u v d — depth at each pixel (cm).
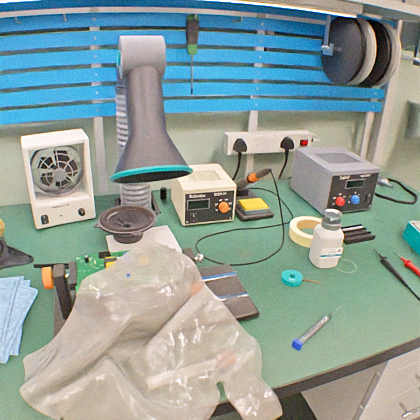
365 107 119.9
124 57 63.7
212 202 88.8
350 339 59.3
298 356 56.0
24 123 94.5
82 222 89.8
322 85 111.3
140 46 64.3
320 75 109.4
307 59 105.7
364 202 100.1
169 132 109.1
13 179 100.2
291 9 97.2
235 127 114.9
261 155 122.4
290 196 108.7
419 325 61.9
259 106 108.1
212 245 83.7
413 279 74.4
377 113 124.4
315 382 53.5
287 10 97.0
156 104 66.2
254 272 75.4
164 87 97.1
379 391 78.9
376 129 126.1
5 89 88.8
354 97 116.8
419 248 82.1
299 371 53.4
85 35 84.8
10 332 54.9
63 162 84.4
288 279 72.1
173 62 100.1
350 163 98.5
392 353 58.0
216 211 90.3
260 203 96.3
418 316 64.1
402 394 85.5
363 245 86.1
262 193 109.6
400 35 109.4
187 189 85.7
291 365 54.4
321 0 75.1
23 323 58.6
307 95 111.2
